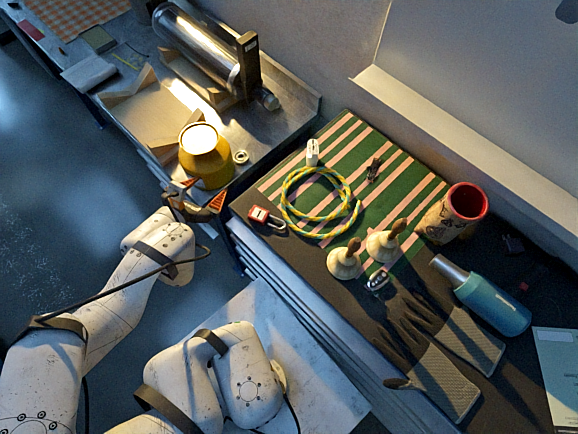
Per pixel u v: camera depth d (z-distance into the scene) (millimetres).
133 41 1260
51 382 393
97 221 1936
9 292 1762
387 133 962
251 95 1040
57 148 2144
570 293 779
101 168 2085
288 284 801
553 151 639
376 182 898
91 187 2028
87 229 1915
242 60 928
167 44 1255
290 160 924
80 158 2114
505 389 695
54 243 1878
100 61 1206
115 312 534
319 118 1161
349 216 854
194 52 1069
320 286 781
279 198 875
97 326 510
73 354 423
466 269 801
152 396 483
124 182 2045
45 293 1762
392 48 747
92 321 510
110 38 1240
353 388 820
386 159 929
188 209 784
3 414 361
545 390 695
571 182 653
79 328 446
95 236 1897
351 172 909
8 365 394
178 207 751
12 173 2064
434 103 762
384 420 1241
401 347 719
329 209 861
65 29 1282
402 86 784
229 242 1383
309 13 878
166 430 459
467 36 615
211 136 896
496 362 710
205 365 542
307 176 904
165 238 606
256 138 1079
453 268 736
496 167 693
